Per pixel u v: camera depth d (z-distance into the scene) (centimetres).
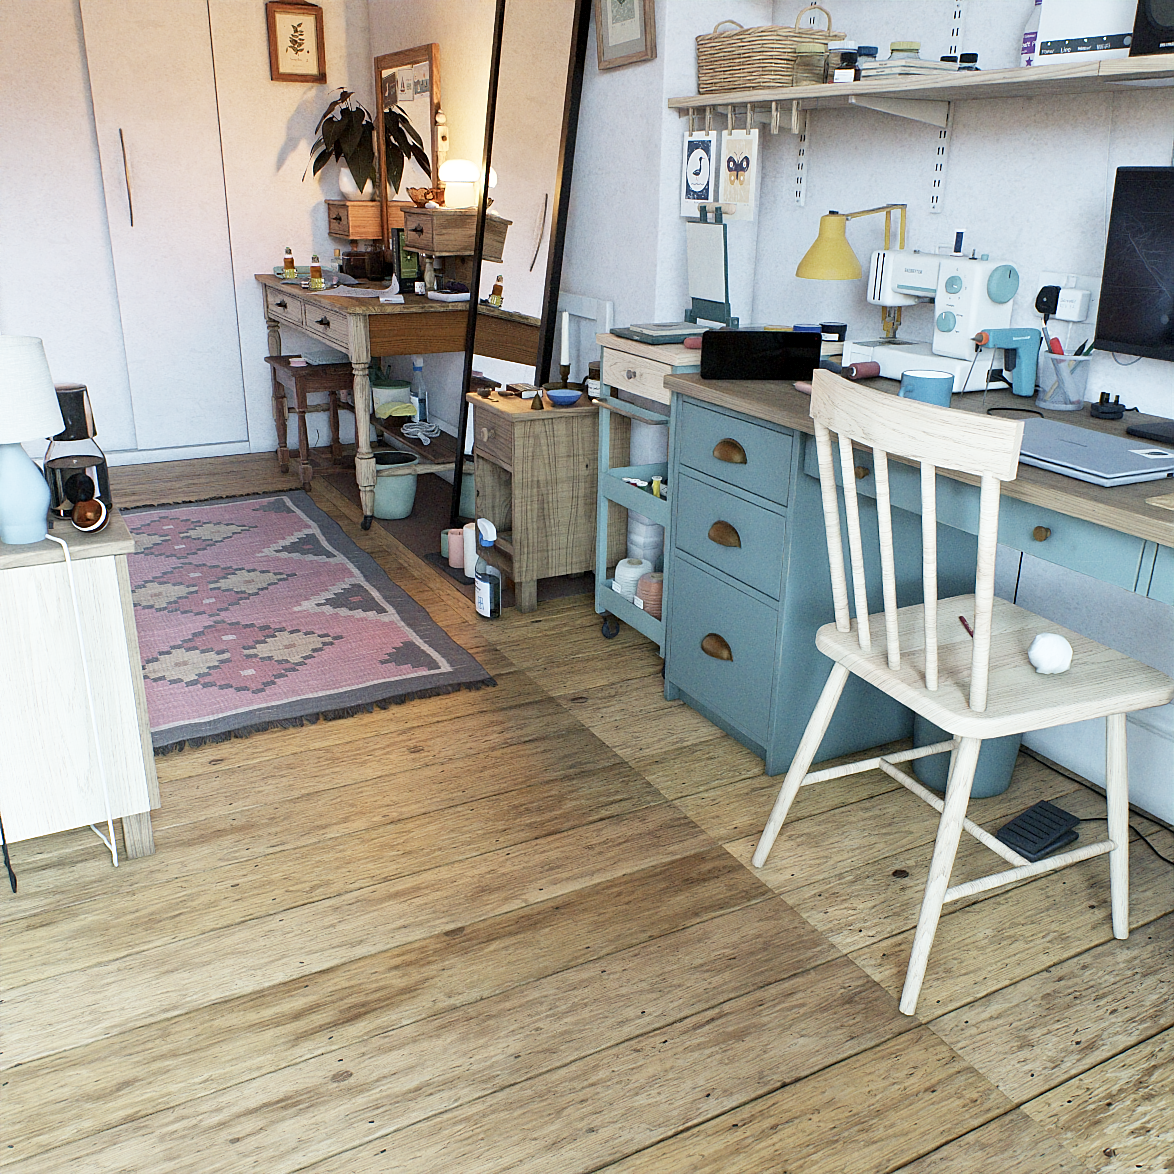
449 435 404.5
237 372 453.4
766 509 208.9
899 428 143.1
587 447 292.2
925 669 155.8
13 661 169.5
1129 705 156.4
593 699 253.0
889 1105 143.6
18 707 172.1
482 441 299.7
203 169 423.3
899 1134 139.2
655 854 195.7
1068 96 205.5
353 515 384.1
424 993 161.6
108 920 176.0
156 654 269.6
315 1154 134.9
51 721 175.2
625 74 279.1
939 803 180.2
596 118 294.6
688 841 199.7
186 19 404.7
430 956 169.3
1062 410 199.7
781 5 269.8
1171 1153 137.2
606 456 268.5
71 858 191.5
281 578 321.8
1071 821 199.8
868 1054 151.9
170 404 445.0
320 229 449.8
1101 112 200.2
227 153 424.4
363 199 428.7
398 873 189.1
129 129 407.3
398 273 376.0
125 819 188.7
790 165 276.0
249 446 464.3
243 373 453.5
